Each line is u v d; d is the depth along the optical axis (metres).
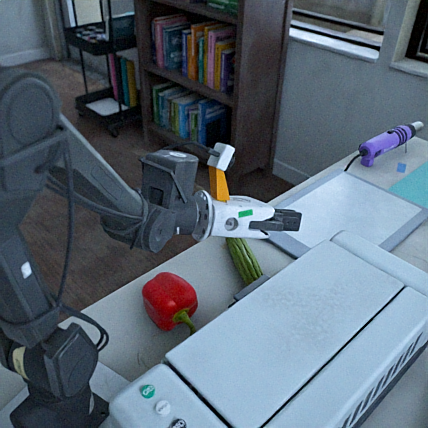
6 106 0.288
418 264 0.803
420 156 1.117
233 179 2.195
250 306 0.543
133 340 0.663
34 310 0.401
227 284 0.757
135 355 0.642
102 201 0.455
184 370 0.472
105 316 0.698
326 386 0.459
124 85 2.872
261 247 0.834
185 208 0.624
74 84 3.449
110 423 0.552
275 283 0.575
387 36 1.703
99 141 2.720
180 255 0.813
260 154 2.267
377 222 0.884
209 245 0.836
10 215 0.335
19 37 3.704
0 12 3.522
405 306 0.547
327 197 0.951
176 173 0.580
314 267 0.599
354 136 1.987
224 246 0.834
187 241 1.988
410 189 0.992
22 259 0.368
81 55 2.779
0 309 0.392
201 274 0.775
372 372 0.473
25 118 0.305
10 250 0.353
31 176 0.325
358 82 1.868
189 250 0.824
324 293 0.562
